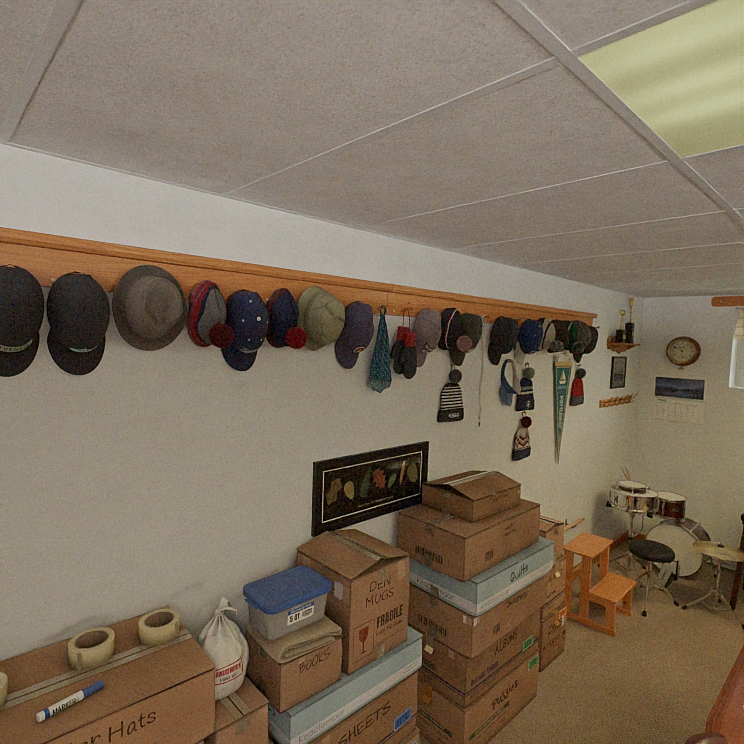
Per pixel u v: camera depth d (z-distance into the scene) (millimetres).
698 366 4259
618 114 981
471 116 1011
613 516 4408
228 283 1677
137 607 1561
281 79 891
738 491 4070
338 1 679
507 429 3042
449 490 2330
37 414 1339
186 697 1241
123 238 1457
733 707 1428
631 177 1343
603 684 2662
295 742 1544
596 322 3854
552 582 2797
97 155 1311
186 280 1577
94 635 1345
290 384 1904
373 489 2246
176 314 1447
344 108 995
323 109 1003
